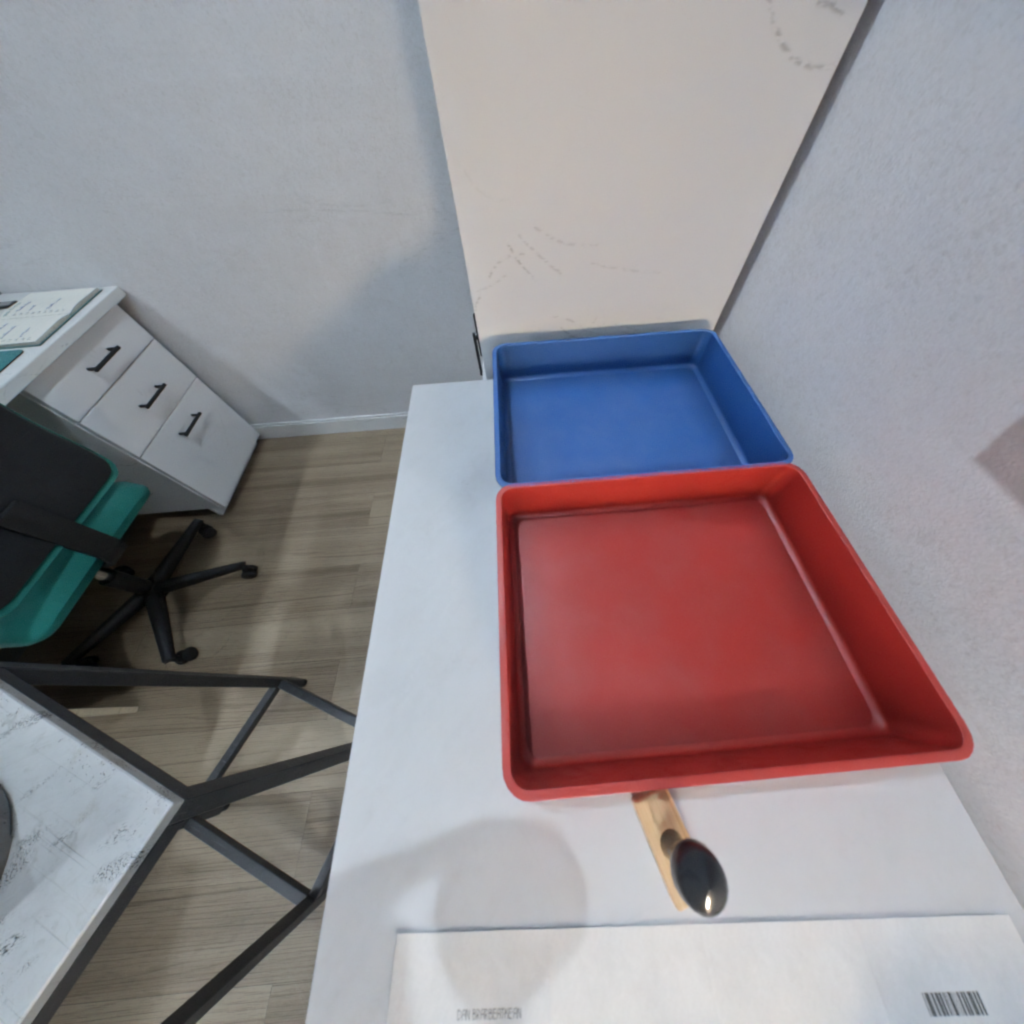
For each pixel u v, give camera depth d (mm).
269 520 1447
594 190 362
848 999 207
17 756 395
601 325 498
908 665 259
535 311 472
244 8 675
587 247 408
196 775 988
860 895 230
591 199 368
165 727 1054
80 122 784
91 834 356
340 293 1151
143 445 1131
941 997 206
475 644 323
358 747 283
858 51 295
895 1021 202
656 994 210
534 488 350
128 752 420
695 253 423
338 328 1256
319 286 1127
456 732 286
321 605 1244
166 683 696
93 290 1038
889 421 295
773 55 292
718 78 301
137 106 770
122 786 377
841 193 320
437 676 309
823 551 325
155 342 1196
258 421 1621
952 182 241
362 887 239
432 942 224
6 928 322
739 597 336
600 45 280
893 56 270
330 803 945
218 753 1014
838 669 300
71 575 843
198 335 1238
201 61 725
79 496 806
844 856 240
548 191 359
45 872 342
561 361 506
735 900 230
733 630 320
